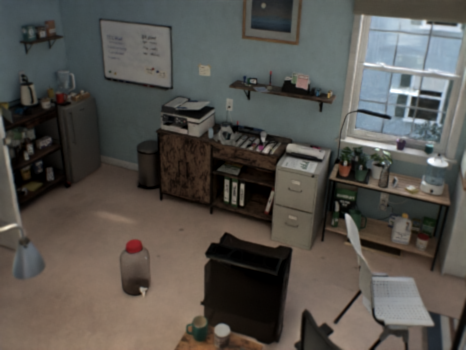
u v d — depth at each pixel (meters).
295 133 4.191
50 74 4.799
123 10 4.468
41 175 4.635
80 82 5.022
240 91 4.266
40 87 4.697
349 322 3.136
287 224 3.834
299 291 3.405
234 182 4.170
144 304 3.214
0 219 3.653
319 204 3.970
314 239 4.041
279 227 3.919
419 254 3.899
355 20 3.613
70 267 3.549
